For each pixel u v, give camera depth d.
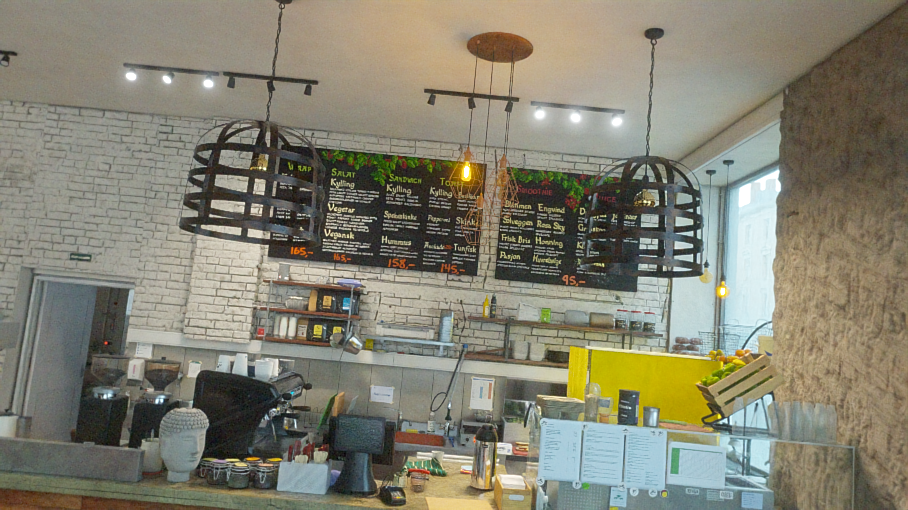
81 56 4.962
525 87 4.751
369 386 6.074
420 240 6.203
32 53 4.995
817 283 3.702
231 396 3.552
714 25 3.578
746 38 3.693
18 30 4.566
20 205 6.219
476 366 6.062
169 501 3.114
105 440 3.513
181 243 6.209
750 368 3.379
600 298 6.221
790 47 3.752
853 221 3.423
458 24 3.850
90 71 5.284
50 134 6.320
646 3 3.412
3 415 3.434
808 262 3.824
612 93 4.711
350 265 6.213
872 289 3.220
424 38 4.085
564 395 6.024
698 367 4.115
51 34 4.583
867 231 3.304
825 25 3.467
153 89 5.595
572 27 3.755
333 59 4.561
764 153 5.161
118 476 3.180
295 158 3.338
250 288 6.051
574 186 6.293
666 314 6.213
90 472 3.180
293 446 3.521
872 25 3.422
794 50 3.784
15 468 3.175
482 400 6.077
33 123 6.316
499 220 6.291
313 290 6.001
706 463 3.214
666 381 4.105
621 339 6.181
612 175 6.366
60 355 6.786
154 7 4.001
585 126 5.511
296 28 4.112
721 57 3.964
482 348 6.146
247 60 4.729
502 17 3.713
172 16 4.105
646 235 3.257
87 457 3.188
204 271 6.066
